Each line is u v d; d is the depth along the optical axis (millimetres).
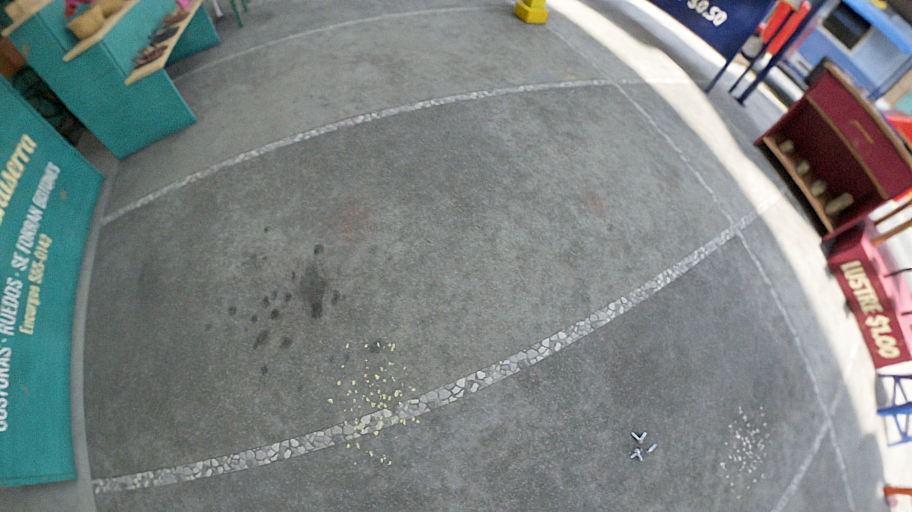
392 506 557
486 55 1389
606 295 837
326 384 673
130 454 491
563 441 649
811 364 749
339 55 1318
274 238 838
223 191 902
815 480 525
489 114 1154
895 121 908
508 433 655
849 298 892
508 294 818
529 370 728
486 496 582
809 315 856
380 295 789
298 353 699
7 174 390
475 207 939
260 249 818
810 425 631
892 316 637
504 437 650
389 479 586
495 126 1123
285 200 901
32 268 476
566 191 1002
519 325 781
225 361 663
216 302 731
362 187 943
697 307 839
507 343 757
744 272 923
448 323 770
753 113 1641
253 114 1089
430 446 630
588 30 1752
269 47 1369
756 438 631
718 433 648
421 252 855
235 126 1053
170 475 498
